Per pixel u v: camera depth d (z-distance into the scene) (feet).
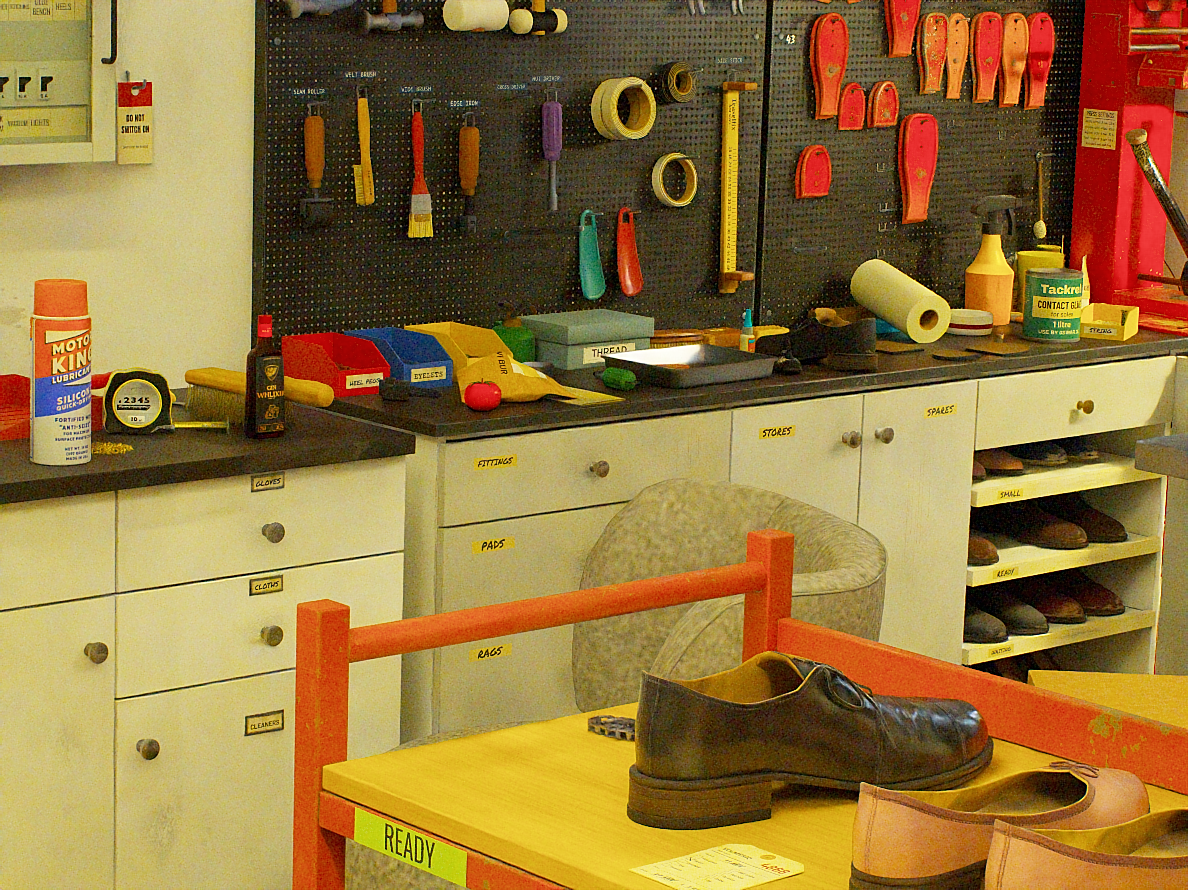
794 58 18.232
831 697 6.077
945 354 17.593
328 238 16.142
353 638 6.293
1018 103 19.642
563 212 17.208
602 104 17.126
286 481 14.219
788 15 18.142
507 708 15.534
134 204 15.421
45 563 13.411
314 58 15.898
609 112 17.088
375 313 16.430
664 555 14.461
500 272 16.979
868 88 18.696
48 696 13.531
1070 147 20.054
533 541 15.472
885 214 18.975
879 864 5.495
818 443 16.756
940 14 18.908
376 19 16.007
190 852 14.188
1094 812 5.809
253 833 14.417
